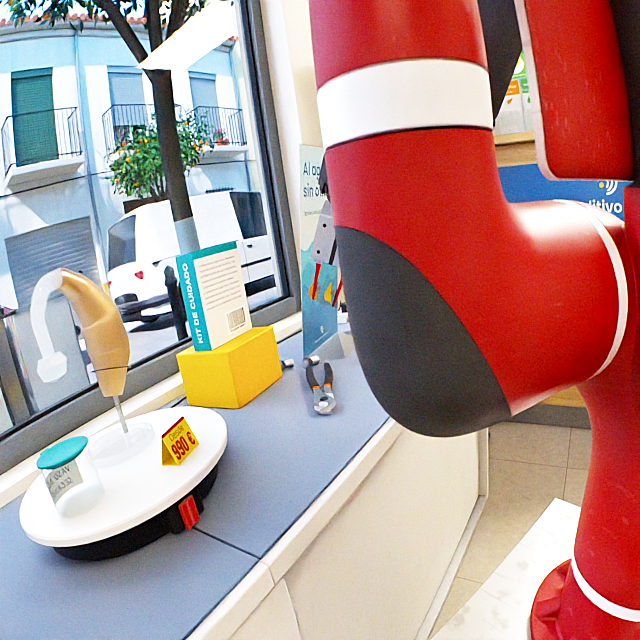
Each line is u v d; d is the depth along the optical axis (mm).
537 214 250
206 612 334
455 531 1051
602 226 255
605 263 244
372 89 179
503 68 344
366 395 707
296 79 1148
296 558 424
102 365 507
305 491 484
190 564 394
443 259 204
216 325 753
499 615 430
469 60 176
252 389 781
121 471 478
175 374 979
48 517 399
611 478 298
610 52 198
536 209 256
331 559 535
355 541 589
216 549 411
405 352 230
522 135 1296
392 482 686
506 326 219
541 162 212
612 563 296
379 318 230
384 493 662
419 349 225
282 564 405
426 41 165
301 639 448
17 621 322
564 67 190
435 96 176
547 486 1356
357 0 162
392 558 707
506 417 268
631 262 252
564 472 1401
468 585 1063
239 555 398
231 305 789
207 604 342
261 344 803
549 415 1693
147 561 404
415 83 173
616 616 301
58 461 374
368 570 630
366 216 209
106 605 347
